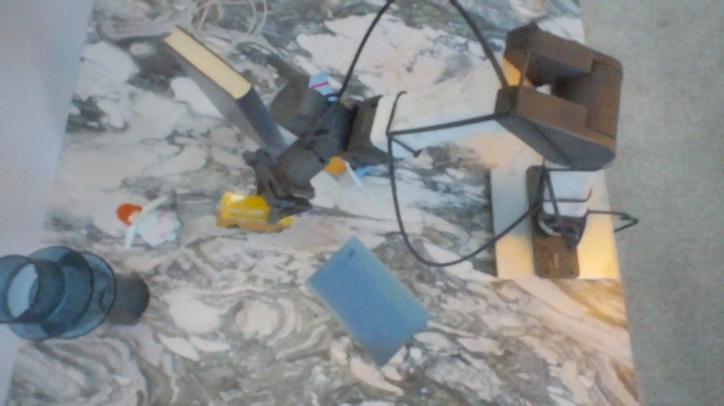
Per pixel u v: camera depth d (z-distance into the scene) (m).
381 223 0.783
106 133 0.855
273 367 0.723
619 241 1.565
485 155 0.811
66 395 0.724
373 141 0.519
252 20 0.915
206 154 0.834
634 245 1.559
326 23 0.905
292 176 0.612
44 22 0.811
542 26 0.883
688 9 1.819
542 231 0.735
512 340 0.720
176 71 0.888
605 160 0.401
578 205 0.578
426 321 0.713
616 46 1.784
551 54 0.381
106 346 0.743
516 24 0.886
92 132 0.857
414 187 0.799
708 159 1.636
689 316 1.486
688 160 1.639
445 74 0.861
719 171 1.622
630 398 0.689
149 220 0.704
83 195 0.821
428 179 0.803
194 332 0.744
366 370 0.716
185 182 0.820
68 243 0.796
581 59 0.388
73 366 0.736
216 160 0.830
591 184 0.520
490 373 0.707
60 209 0.815
